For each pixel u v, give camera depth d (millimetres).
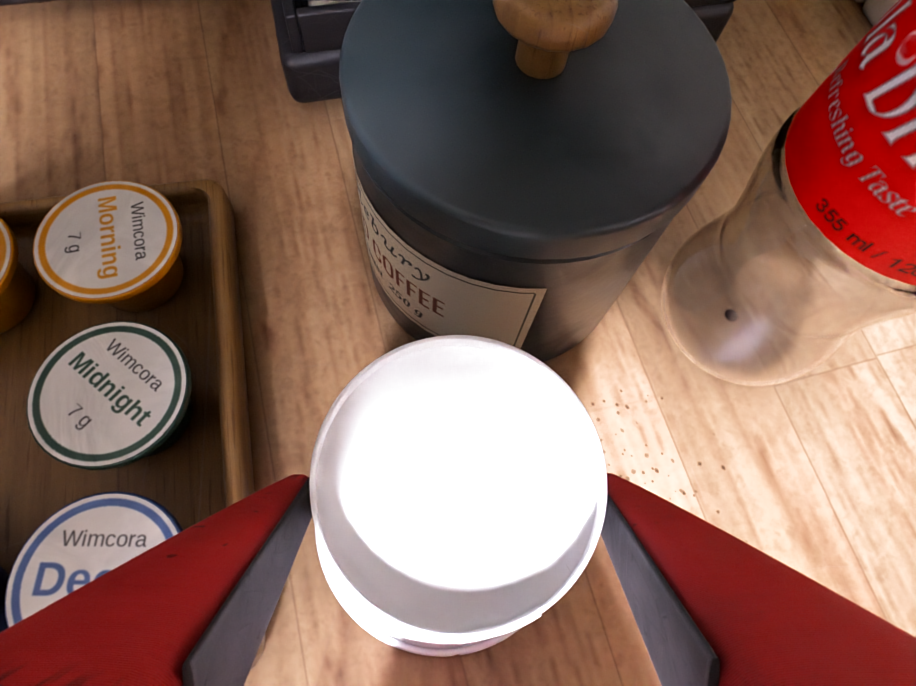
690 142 134
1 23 249
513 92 135
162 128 234
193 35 253
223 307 190
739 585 85
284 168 231
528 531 117
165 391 164
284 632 171
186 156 230
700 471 197
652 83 140
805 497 196
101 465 155
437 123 131
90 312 198
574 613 178
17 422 183
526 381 128
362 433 122
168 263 179
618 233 127
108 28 252
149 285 177
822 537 192
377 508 116
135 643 72
